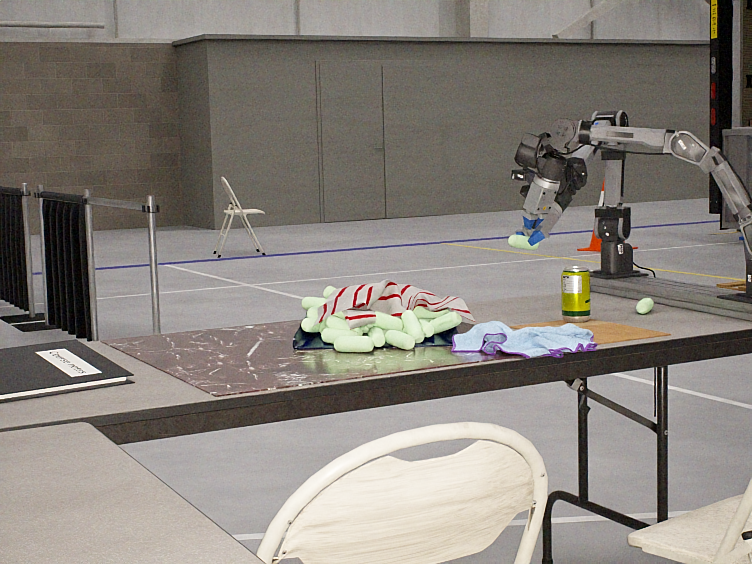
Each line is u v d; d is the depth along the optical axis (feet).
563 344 8.073
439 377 7.602
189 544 4.463
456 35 63.003
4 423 6.490
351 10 60.134
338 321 8.538
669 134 9.277
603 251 11.022
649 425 9.499
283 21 58.469
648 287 10.285
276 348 8.495
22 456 5.792
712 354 8.782
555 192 9.742
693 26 70.398
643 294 10.364
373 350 8.306
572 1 66.311
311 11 59.257
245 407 7.126
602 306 10.113
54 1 53.555
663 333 8.647
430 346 8.392
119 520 4.770
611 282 10.778
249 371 7.686
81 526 4.709
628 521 9.877
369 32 60.807
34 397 7.108
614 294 10.749
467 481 5.442
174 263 39.269
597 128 9.440
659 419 9.445
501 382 7.950
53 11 53.573
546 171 9.585
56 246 25.309
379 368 7.661
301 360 8.012
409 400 7.639
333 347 8.424
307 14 59.174
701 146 9.184
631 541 7.400
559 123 9.481
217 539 4.510
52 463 5.650
